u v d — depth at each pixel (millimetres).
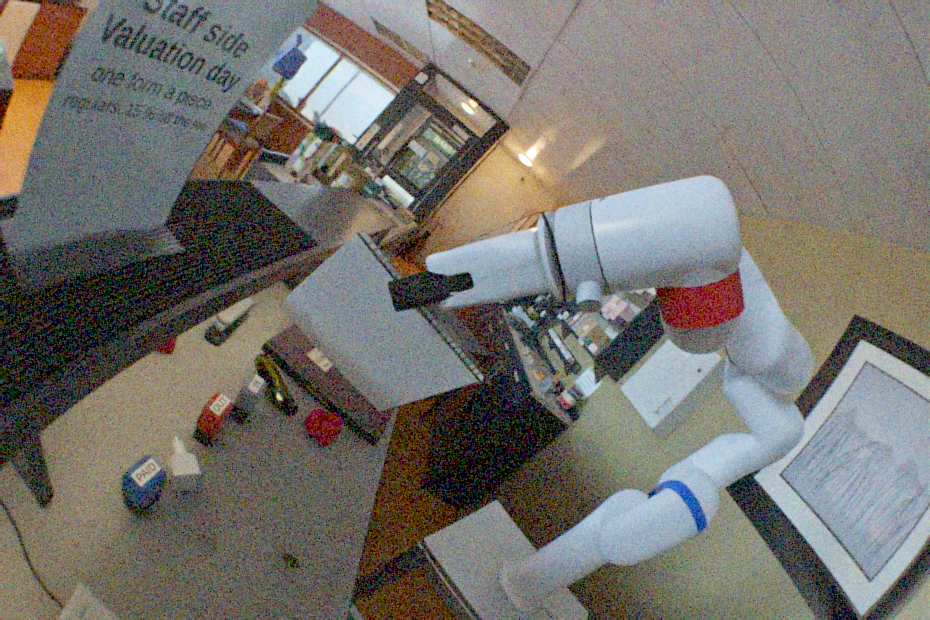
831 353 804
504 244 256
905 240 600
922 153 330
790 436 364
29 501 108
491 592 527
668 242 208
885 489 392
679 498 409
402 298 344
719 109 1181
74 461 195
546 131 3327
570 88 2154
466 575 529
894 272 646
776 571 562
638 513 434
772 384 335
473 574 541
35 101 764
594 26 1336
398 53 4334
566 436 1814
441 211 5867
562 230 246
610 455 1468
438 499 1972
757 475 813
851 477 518
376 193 2435
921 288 507
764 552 638
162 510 265
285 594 307
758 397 422
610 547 434
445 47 3027
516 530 747
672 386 1315
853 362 693
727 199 186
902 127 362
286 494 436
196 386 440
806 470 669
